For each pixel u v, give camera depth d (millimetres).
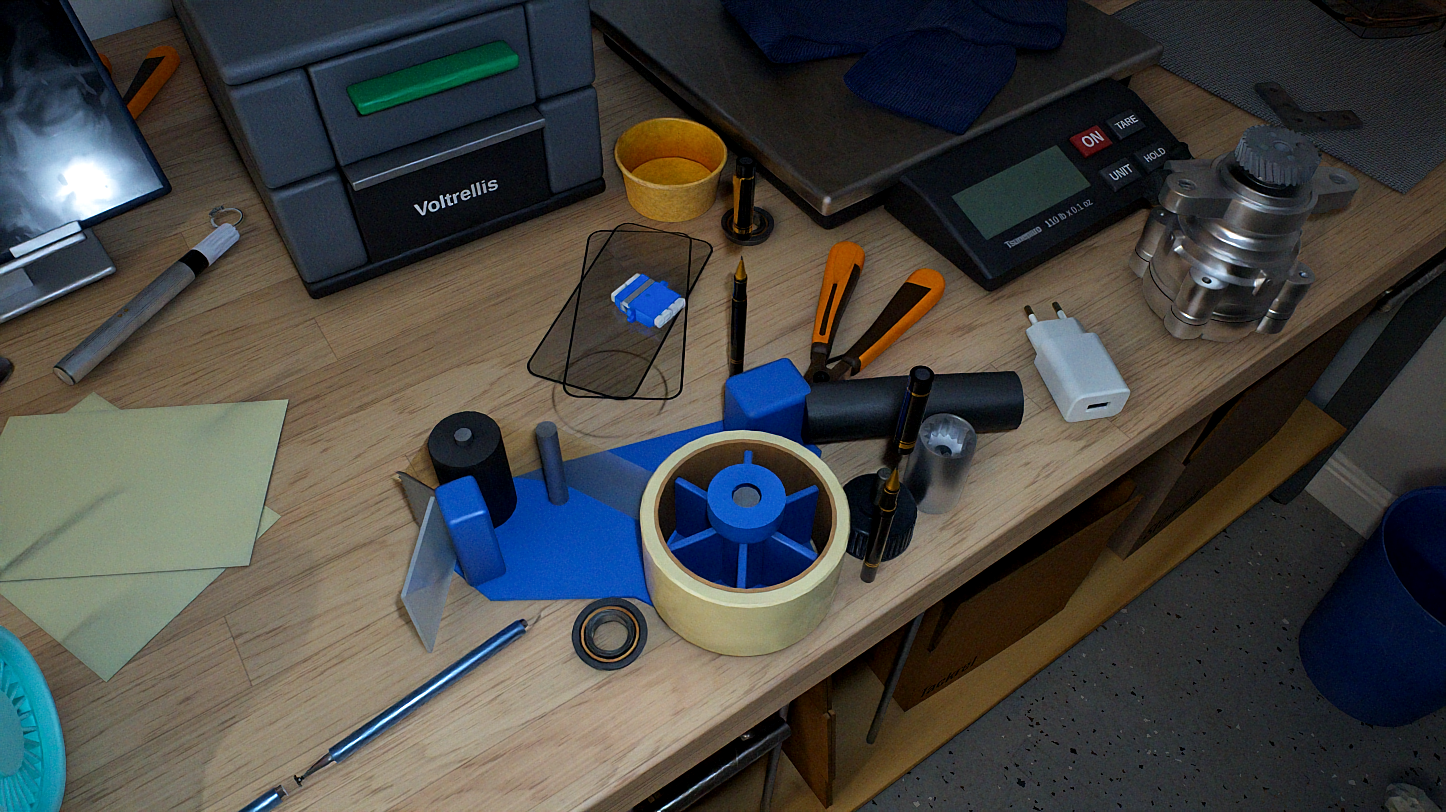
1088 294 600
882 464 513
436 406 534
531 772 407
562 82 567
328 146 514
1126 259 622
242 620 449
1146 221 647
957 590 1237
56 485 494
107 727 414
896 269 611
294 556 471
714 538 429
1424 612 1152
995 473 511
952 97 648
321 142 509
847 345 568
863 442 522
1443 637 1152
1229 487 1351
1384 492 1502
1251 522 1576
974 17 703
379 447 515
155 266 603
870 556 449
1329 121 716
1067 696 1380
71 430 517
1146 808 1279
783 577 444
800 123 631
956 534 486
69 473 499
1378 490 1508
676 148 667
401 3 498
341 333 568
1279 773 1310
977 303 593
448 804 397
